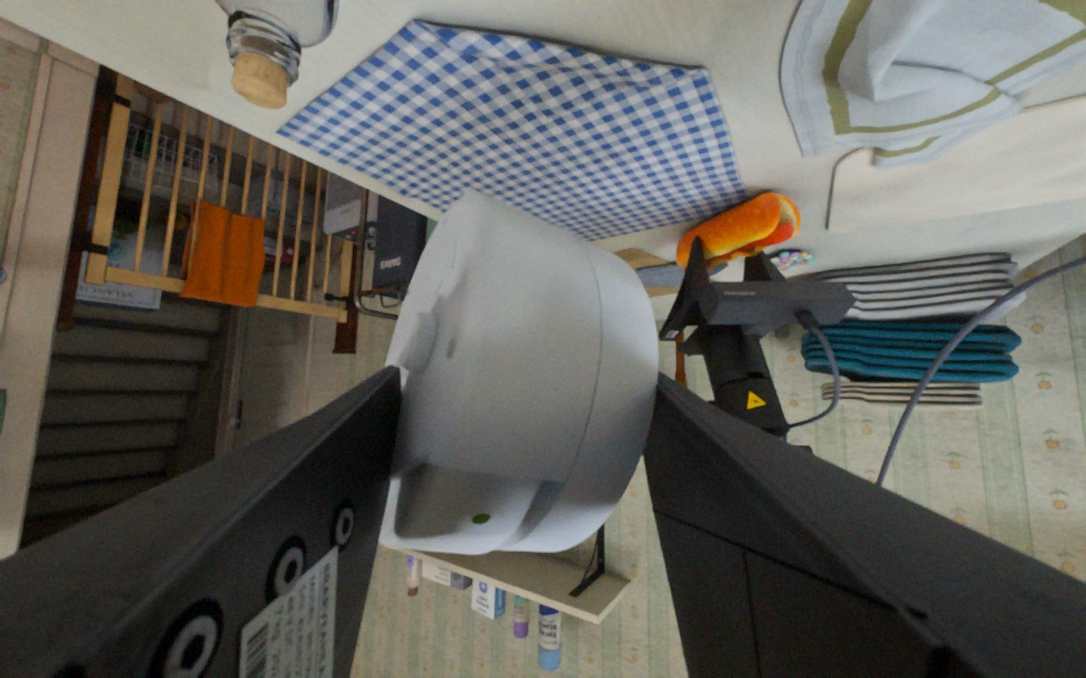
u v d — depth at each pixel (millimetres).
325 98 279
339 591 68
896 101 254
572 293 82
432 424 70
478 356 68
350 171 378
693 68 247
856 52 214
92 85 1226
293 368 2277
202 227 1455
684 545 74
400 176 384
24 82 1129
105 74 1271
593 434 79
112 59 252
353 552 73
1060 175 349
